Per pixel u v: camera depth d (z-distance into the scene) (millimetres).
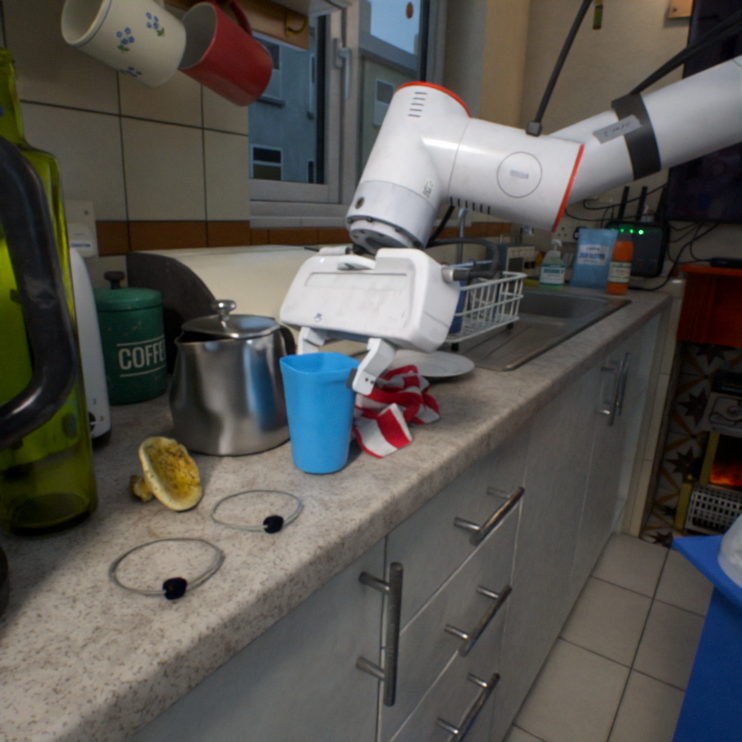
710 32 509
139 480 441
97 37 516
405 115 496
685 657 1519
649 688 1415
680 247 1818
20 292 308
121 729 277
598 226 1950
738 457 2100
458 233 1613
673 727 1302
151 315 655
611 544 2054
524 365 891
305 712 463
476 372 842
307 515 434
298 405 476
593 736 1277
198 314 717
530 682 1236
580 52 1860
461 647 666
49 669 280
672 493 2293
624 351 1414
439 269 442
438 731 765
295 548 391
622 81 1808
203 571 363
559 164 464
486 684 807
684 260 1819
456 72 1769
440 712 755
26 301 309
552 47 1906
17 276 305
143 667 286
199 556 378
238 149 997
